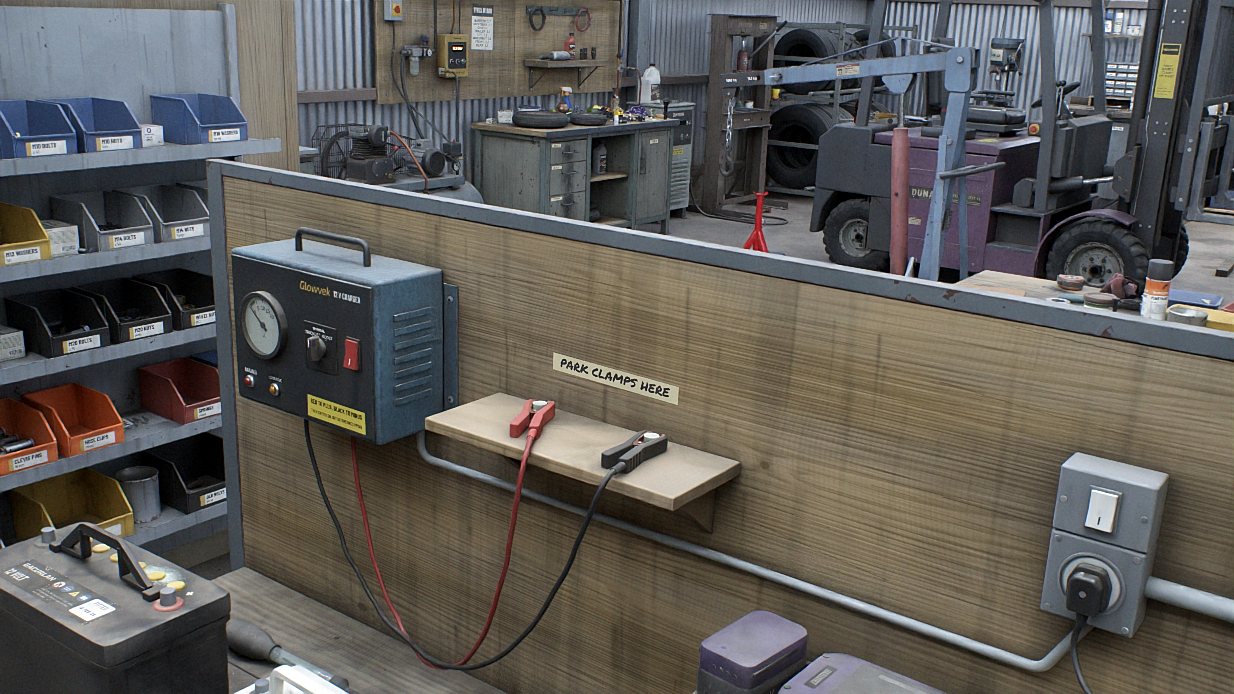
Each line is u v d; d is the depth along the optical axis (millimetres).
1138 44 11413
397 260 1602
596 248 1406
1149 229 6931
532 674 1627
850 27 11969
